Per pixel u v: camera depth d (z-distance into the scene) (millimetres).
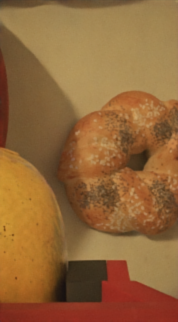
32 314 88
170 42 376
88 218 338
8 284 122
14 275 123
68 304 93
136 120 338
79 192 332
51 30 349
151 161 351
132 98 341
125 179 335
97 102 358
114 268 135
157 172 347
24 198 131
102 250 356
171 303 94
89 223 341
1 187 128
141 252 364
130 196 334
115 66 363
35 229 129
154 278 366
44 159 345
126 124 334
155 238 368
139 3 369
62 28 352
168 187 340
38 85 346
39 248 129
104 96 359
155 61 372
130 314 88
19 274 124
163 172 346
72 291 128
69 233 349
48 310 89
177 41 378
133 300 116
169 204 341
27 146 342
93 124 332
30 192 133
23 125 342
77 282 127
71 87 352
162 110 342
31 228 129
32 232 129
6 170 132
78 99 354
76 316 87
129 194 334
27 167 140
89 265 137
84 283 127
